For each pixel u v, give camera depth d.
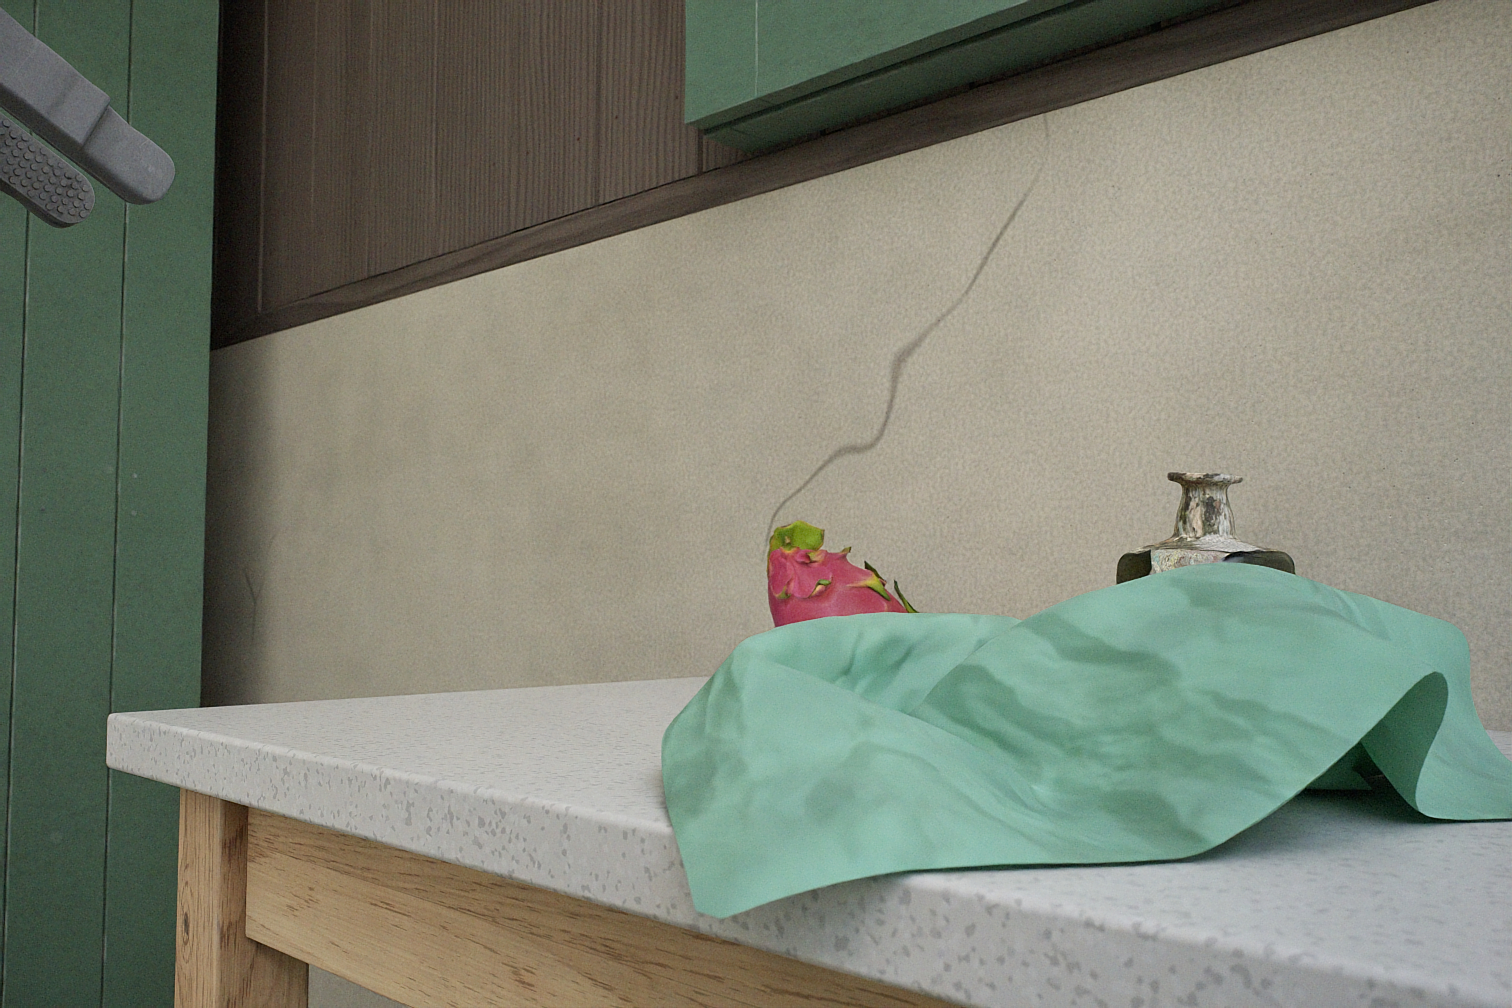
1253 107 0.747
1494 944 0.255
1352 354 0.703
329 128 1.528
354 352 1.468
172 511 1.454
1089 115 0.821
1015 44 0.818
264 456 1.616
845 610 0.773
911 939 0.312
